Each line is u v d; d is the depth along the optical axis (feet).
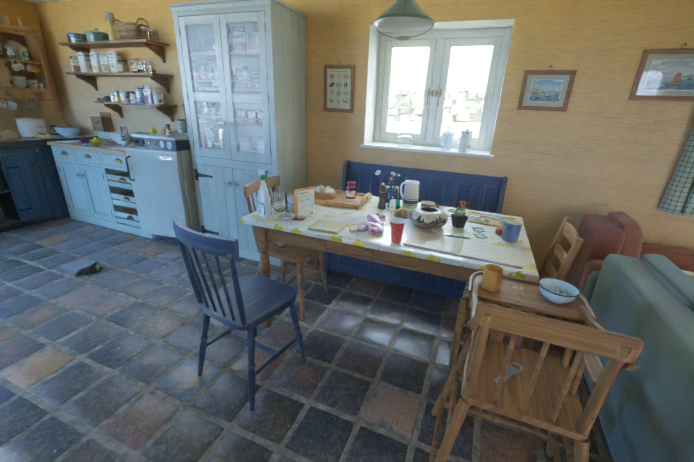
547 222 7.971
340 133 9.254
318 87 9.079
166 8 10.118
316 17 8.518
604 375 2.639
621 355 2.484
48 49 12.649
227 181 9.309
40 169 11.651
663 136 6.675
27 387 5.311
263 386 5.524
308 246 5.905
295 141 9.163
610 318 4.760
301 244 5.950
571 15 6.630
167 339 6.493
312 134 9.587
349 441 4.680
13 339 6.326
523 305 3.707
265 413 5.038
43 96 12.279
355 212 6.581
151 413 4.958
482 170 8.158
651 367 3.602
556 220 7.884
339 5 8.218
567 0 6.582
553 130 7.346
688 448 2.889
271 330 6.879
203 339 5.433
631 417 3.797
